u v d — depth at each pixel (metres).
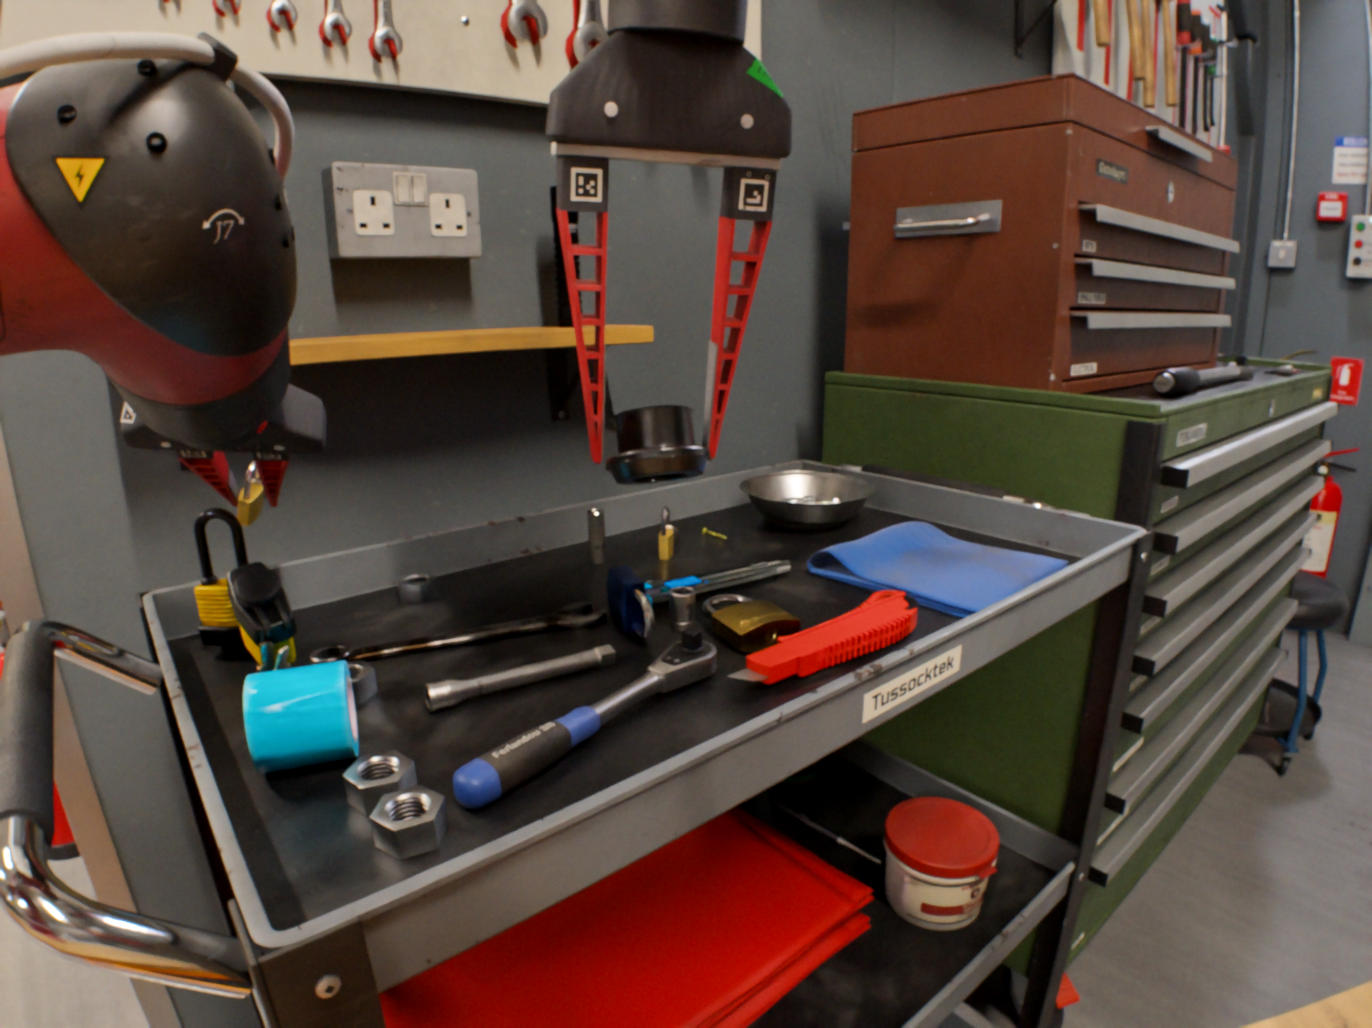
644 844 0.343
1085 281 0.887
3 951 1.204
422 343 0.695
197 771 0.332
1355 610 2.410
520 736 0.400
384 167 0.700
